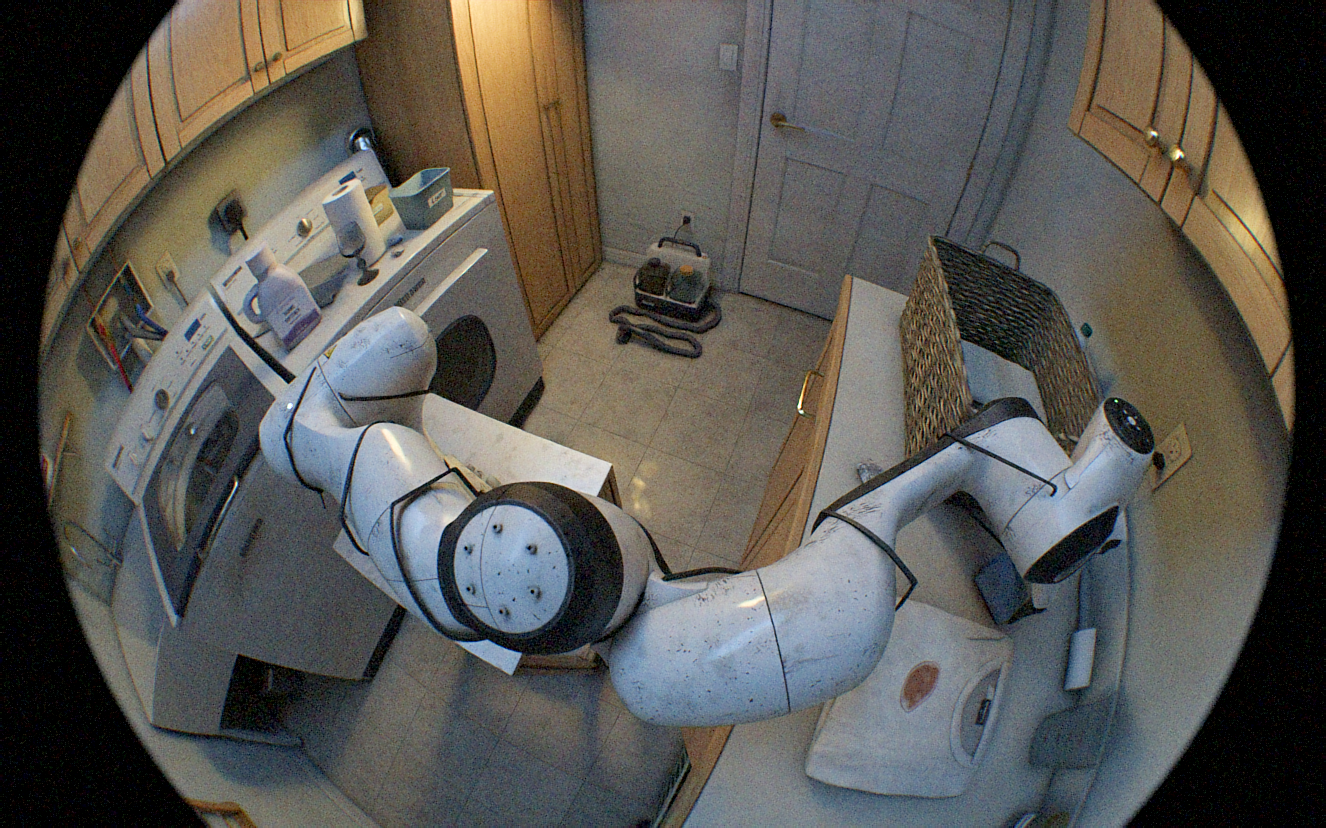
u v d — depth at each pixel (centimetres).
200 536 39.4
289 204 85.0
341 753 76.0
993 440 27.6
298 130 81.0
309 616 71.5
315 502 74.0
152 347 50.3
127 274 31.6
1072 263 68.1
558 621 18.0
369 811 62.1
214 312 65.8
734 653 20.5
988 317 66.1
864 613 20.6
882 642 20.3
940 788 25.0
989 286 61.8
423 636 114.1
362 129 108.3
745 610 22.3
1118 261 47.3
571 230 186.5
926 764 27.9
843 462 56.9
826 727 33.7
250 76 38.0
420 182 94.1
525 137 130.2
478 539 19.2
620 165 180.6
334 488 28.4
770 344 194.3
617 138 169.1
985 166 108.3
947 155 115.1
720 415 171.0
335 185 95.8
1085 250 61.4
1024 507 23.2
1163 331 32.6
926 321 58.2
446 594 21.9
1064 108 58.9
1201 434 20.1
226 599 44.2
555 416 170.1
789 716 36.9
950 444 29.5
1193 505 19.1
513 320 137.9
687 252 192.7
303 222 87.4
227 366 65.8
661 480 154.1
